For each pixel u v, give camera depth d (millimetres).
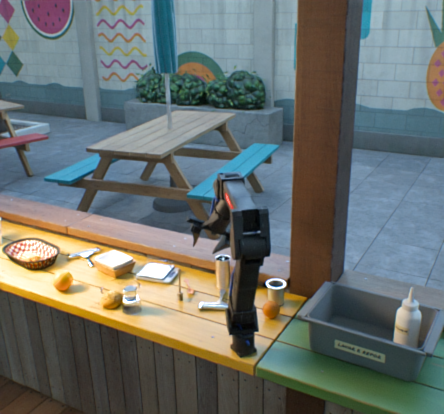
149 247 1951
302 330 1516
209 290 1740
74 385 2528
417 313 1362
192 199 4336
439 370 1340
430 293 1593
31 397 2687
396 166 6286
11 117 9658
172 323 1564
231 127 7161
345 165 1554
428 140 6581
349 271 1734
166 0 4470
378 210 4982
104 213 5062
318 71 1429
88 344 2366
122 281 1810
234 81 6951
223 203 1445
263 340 1475
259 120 6918
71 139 7944
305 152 1526
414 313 1359
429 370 1340
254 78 6902
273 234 4516
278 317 1581
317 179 1535
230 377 1991
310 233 1606
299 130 1513
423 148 6642
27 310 2514
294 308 1626
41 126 8237
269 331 1515
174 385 2167
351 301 1534
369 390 1277
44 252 2015
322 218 1569
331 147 1482
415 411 1208
